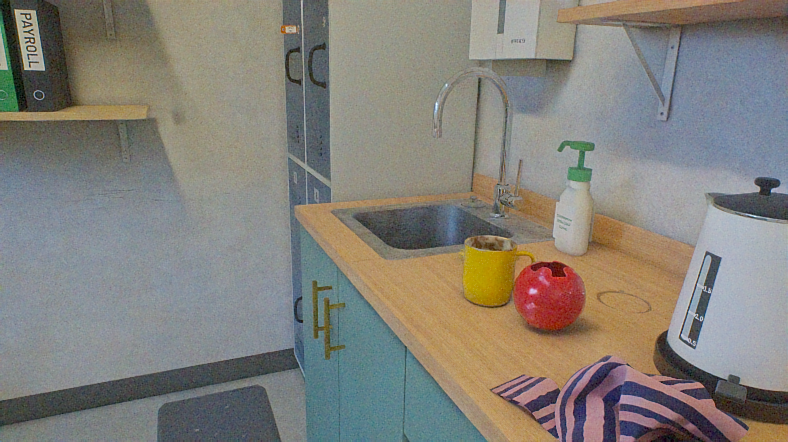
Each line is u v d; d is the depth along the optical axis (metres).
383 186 1.493
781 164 0.795
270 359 2.197
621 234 1.061
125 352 1.963
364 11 1.341
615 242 1.078
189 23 1.757
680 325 0.615
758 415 0.546
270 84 1.910
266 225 2.045
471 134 1.561
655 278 0.934
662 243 0.972
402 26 1.391
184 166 1.870
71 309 1.850
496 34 1.256
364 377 0.979
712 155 0.896
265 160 1.976
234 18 1.806
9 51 1.372
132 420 1.903
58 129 1.692
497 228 1.237
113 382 1.968
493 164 1.517
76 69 1.667
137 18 1.695
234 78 1.857
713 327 0.571
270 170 1.994
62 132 1.698
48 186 1.723
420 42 1.422
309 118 1.604
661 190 0.997
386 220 1.366
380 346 0.879
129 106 1.690
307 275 1.363
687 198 0.947
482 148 1.564
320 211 1.328
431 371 0.669
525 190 1.344
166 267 1.939
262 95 1.910
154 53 1.740
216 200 1.945
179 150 1.850
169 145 1.833
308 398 1.497
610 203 1.118
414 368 0.751
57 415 1.921
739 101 0.845
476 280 0.793
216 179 1.925
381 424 0.911
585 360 0.659
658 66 0.979
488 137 1.529
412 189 1.532
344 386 1.118
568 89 1.205
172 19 1.734
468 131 1.554
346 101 1.385
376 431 0.941
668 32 0.953
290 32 1.622
